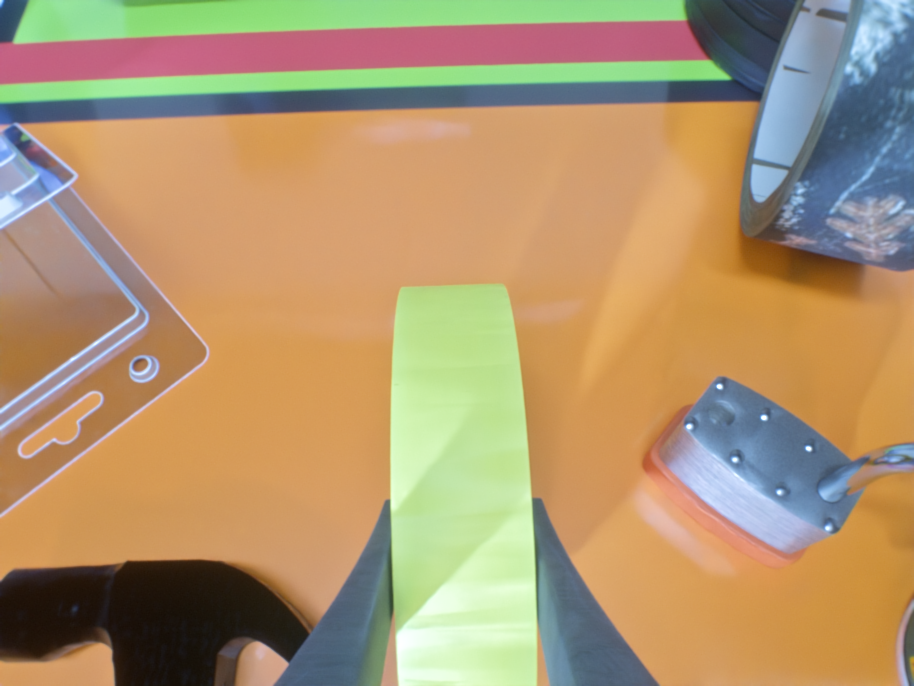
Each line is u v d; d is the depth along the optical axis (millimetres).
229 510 228
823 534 187
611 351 254
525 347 254
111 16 335
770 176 273
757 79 304
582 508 228
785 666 207
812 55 268
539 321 259
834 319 259
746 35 295
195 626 191
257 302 263
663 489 229
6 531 225
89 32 330
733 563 220
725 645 210
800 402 245
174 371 249
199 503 229
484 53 321
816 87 274
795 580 218
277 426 241
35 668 207
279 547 223
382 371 250
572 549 222
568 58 320
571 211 281
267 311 261
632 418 242
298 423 241
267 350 254
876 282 267
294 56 321
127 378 248
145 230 278
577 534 225
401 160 293
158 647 188
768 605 215
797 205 215
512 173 290
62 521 226
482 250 273
